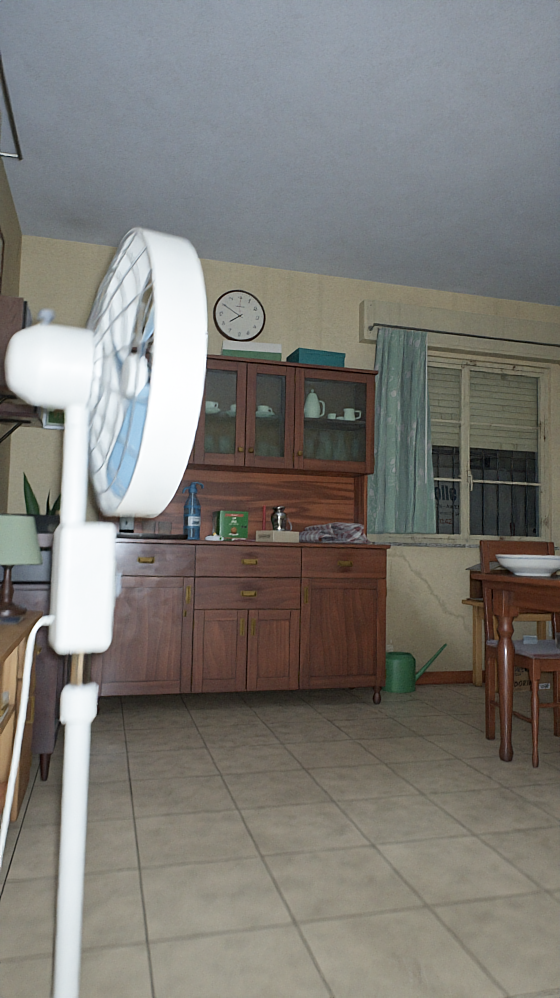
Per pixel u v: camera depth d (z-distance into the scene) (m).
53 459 3.687
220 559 3.406
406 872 1.726
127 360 0.976
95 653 3.216
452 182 3.105
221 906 1.543
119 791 2.248
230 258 3.976
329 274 4.176
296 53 2.318
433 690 3.998
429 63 2.351
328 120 2.676
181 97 2.559
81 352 0.899
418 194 3.216
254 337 4.002
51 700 2.336
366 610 3.600
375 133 2.753
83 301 3.789
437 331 4.166
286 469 3.757
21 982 1.261
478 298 4.465
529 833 1.984
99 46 2.306
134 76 2.450
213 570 3.393
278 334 4.079
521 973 1.322
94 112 2.659
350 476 4.042
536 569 2.570
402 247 3.781
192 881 1.655
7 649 1.399
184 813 2.075
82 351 0.900
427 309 4.251
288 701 3.625
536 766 2.597
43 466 3.671
